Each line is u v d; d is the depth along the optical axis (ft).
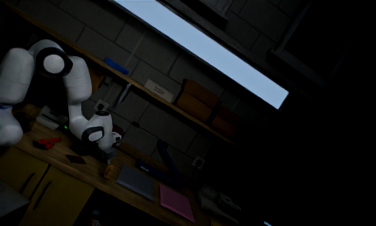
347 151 7.353
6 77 2.958
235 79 6.438
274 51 6.429
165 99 5.778
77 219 4.523
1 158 4.142
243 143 6.926
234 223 6.087
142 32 6.169
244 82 6.478
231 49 6.491
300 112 6.990
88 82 3.537
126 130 5.974
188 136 6.711
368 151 7.440
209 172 6.941
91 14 5.970
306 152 7.199
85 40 6.040
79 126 3.926
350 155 7.386
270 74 6.628
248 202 7.223
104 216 5.964
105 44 6.109
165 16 6.001
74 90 3.453
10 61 2.936
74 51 6.048
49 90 6.122
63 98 6.185
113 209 6.042
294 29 6.813
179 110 5.634
